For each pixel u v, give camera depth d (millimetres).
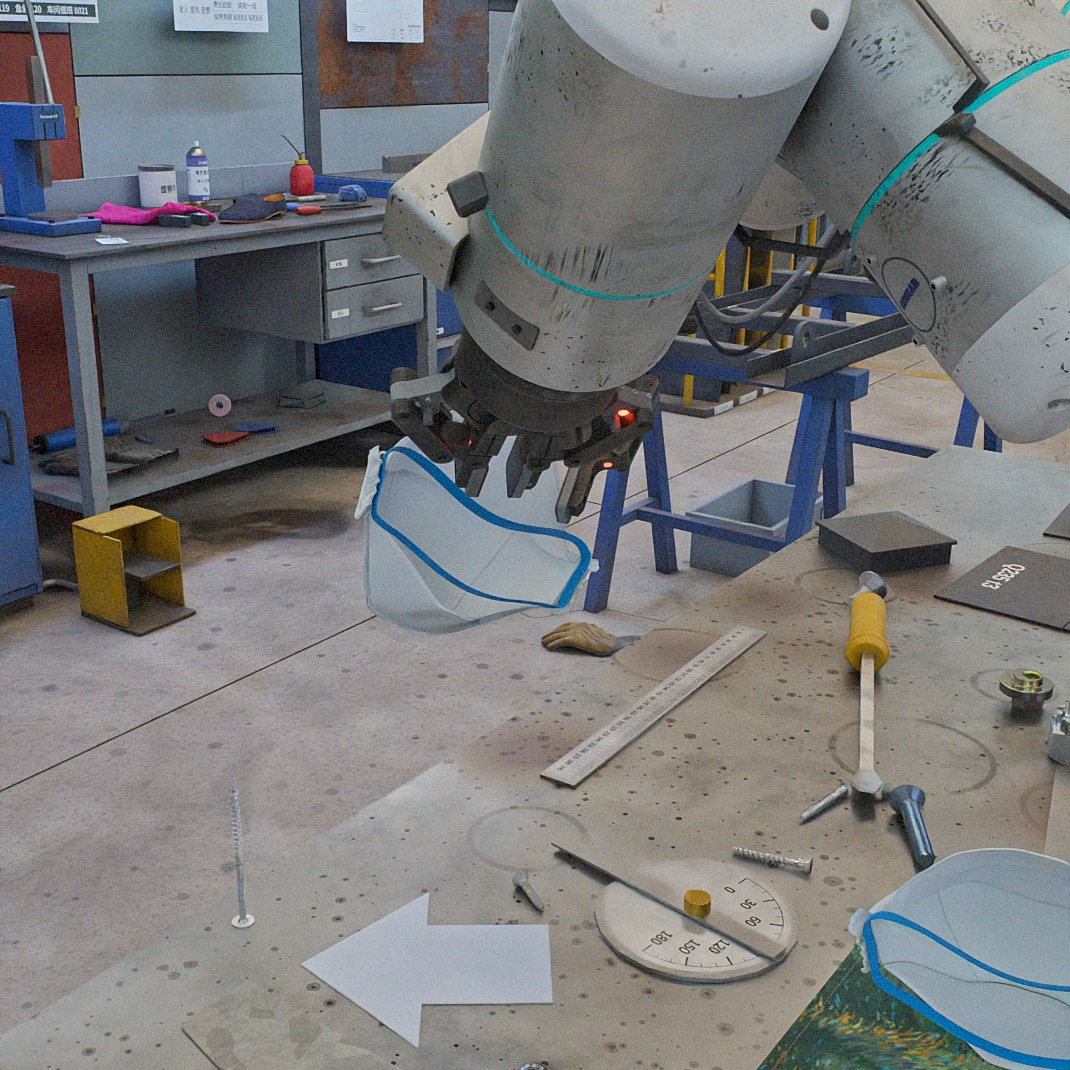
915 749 1003
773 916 802
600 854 856
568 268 481
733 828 898
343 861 857
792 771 970
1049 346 425
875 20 444
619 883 832
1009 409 446
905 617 1238
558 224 464
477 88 5673
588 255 472
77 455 3900
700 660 1138
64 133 3650
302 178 4667
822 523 1404
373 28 5005
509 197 475
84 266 3412
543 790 942
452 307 4904
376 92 5192
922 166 440
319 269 4115
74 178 4192
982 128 430
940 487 1611
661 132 412
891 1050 697
